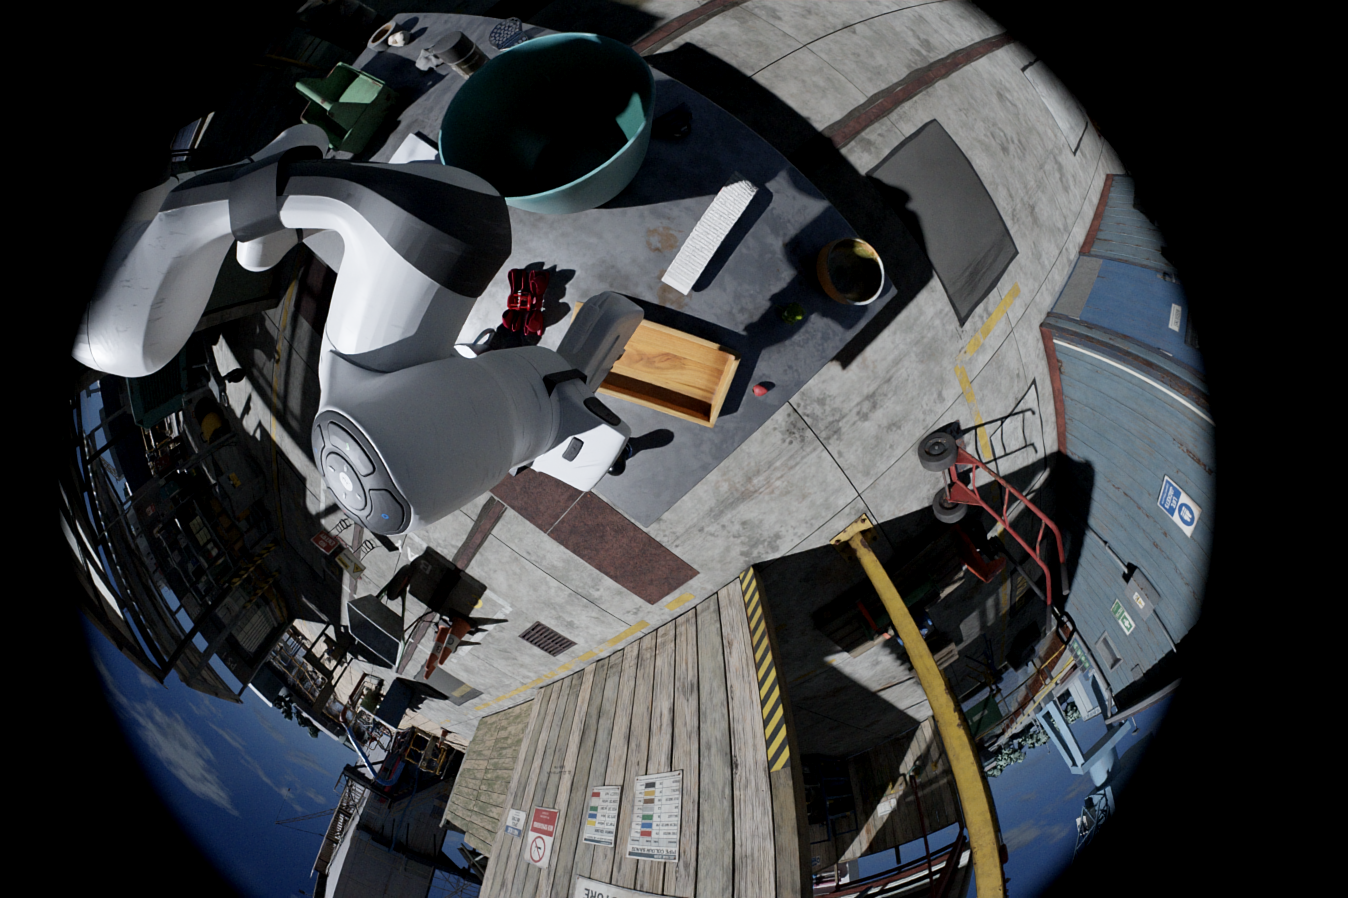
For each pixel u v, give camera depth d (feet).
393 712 11.546
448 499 0.471
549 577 7.051
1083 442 2.783
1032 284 2.534
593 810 4.312
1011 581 6.281
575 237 1.645
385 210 0.281
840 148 2.611
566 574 6.940
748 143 1.231
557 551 6.633
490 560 7.020
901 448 4.833
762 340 1.858
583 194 1.071
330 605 10.495
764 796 2.742
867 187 2.861
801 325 1.776
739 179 1.276
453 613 8.256
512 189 1.326
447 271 0.407
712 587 6.748
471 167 1.013
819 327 1.763
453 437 0.446
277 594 11.253
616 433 0.771
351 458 0.340
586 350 0.868
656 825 3.318
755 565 6.362
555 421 0.728
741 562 6.348
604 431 0.768
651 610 7.267
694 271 1.601
